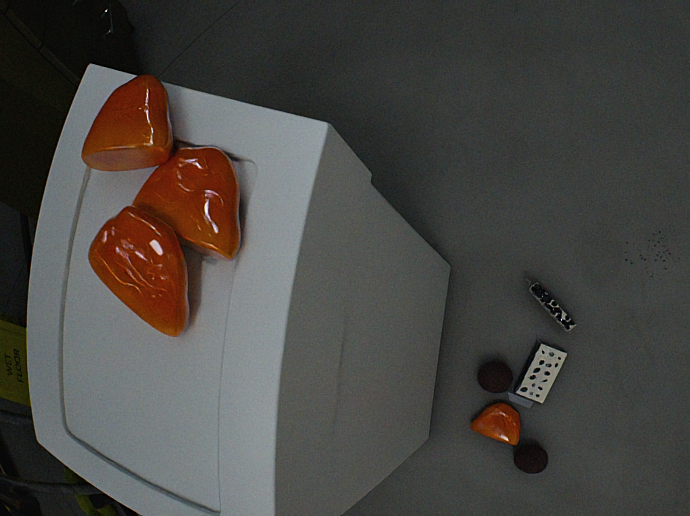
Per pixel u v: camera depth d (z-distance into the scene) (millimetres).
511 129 911
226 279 242
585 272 787
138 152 212
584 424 668
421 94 955
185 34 1102
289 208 267
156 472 161
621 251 798
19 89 427
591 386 698
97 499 375
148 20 1161
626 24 1009
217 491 176
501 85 954
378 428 410
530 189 857
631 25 1007
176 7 1164
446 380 715
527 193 854
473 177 873
